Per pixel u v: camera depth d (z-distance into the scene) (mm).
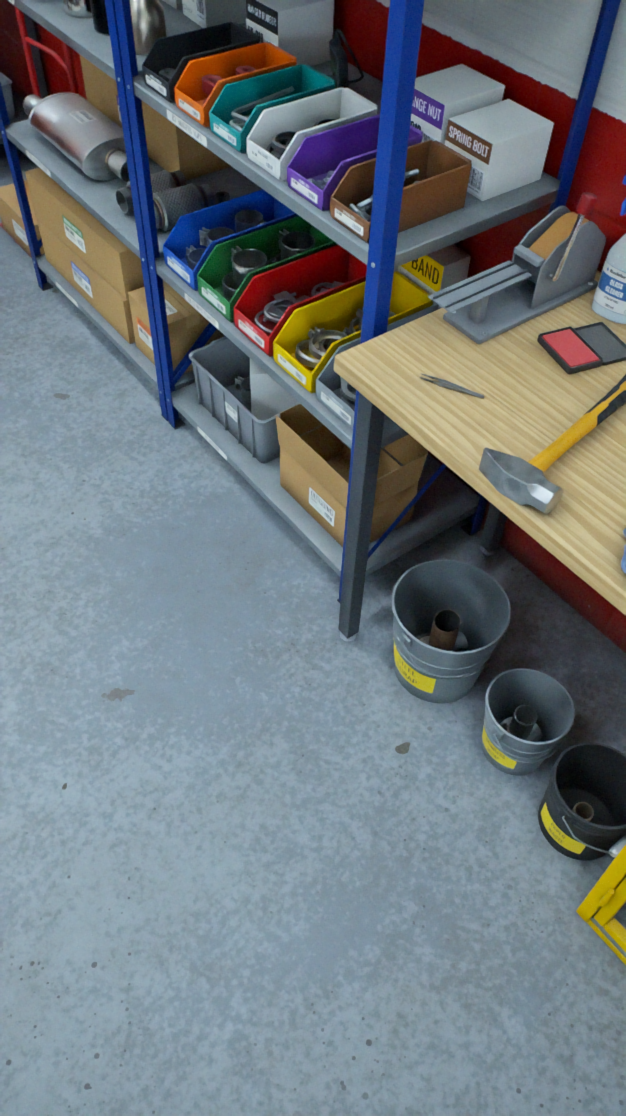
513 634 2324
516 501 1375
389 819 1983
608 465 1440
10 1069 1651
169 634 2289
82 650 2249
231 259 2239
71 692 2169
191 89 1933
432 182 1608
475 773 2062
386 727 2133
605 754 1918
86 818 1963
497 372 1589
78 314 3179
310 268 2224
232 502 2602
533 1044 1703
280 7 1985
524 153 1706
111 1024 1702
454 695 2152
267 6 1987
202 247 2400
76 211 2787
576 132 1679
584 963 1801
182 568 2434
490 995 1756
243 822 1968
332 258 2250
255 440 2485
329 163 1759
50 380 2936
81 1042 1682
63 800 1989
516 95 1795
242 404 2700
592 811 1943
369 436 1738
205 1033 1697
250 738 2102
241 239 2247
